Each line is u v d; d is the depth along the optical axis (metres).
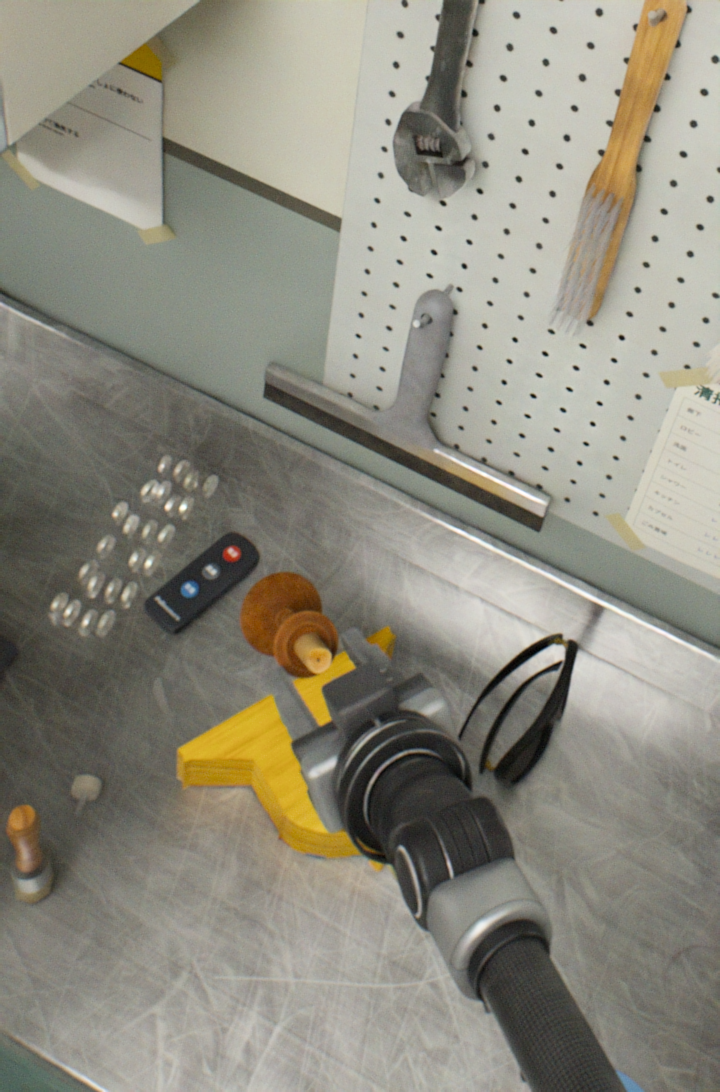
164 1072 0.874
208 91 0.988
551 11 0.788
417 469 1.028
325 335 1.097
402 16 0.836
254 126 0.989
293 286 1.078
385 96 0.880
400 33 0.844
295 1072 0.888
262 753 0.994
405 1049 0.910
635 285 0.886
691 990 0.973
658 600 1.118
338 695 0.705
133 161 1.067
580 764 1.085
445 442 1.067
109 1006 0.896
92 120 1.058
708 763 1.107
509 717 1.104
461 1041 0.920
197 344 1.178
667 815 1.068
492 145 0.867
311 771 0.682
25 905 0.931
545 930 0.573
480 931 0.555
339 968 0.940
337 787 0.676
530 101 0.833
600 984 0.964
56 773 1.002
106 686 1.059
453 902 0.571
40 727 1.025
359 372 1.060
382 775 0.662
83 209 1.134
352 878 0.986
